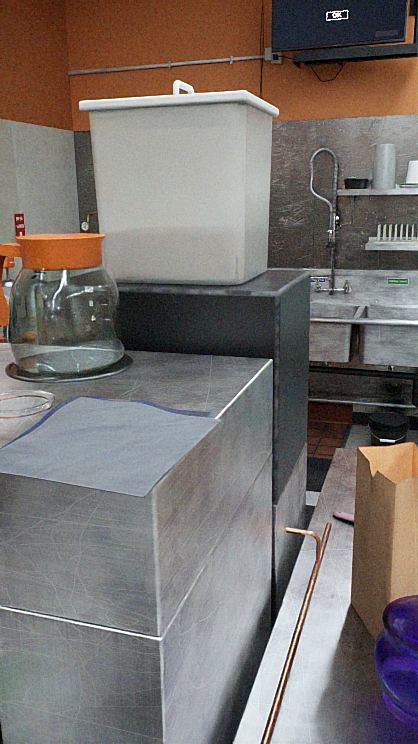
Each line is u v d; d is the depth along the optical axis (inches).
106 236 39.54
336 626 36.24
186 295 36.97
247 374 31.86
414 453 36.29
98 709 22.69
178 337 37.77
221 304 36.47
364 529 35.22
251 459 31.47
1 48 159.92
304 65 170.77
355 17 154.54
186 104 35.55
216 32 175.29
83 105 37.16
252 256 40.61
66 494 20.77
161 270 39.02
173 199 190.52
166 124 41.47
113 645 21.76
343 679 32.28
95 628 21.82
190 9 175.81
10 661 23.39
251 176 182.10
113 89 187.66
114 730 22.72
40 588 22.10
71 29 186.94
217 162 183.96
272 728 28.85
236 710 31.85
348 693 31.38
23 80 169.32
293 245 183.41
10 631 23.02
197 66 179.00
